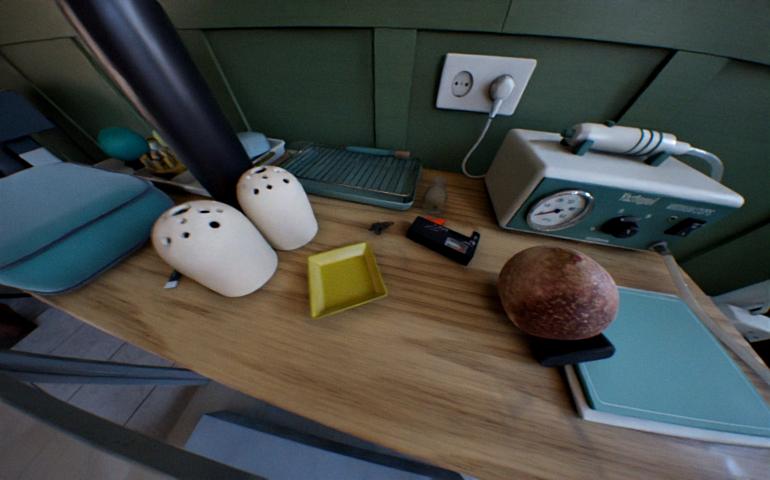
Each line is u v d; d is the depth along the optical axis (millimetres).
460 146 411
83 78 513
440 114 374
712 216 196
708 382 148
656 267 252
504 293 174
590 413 141
